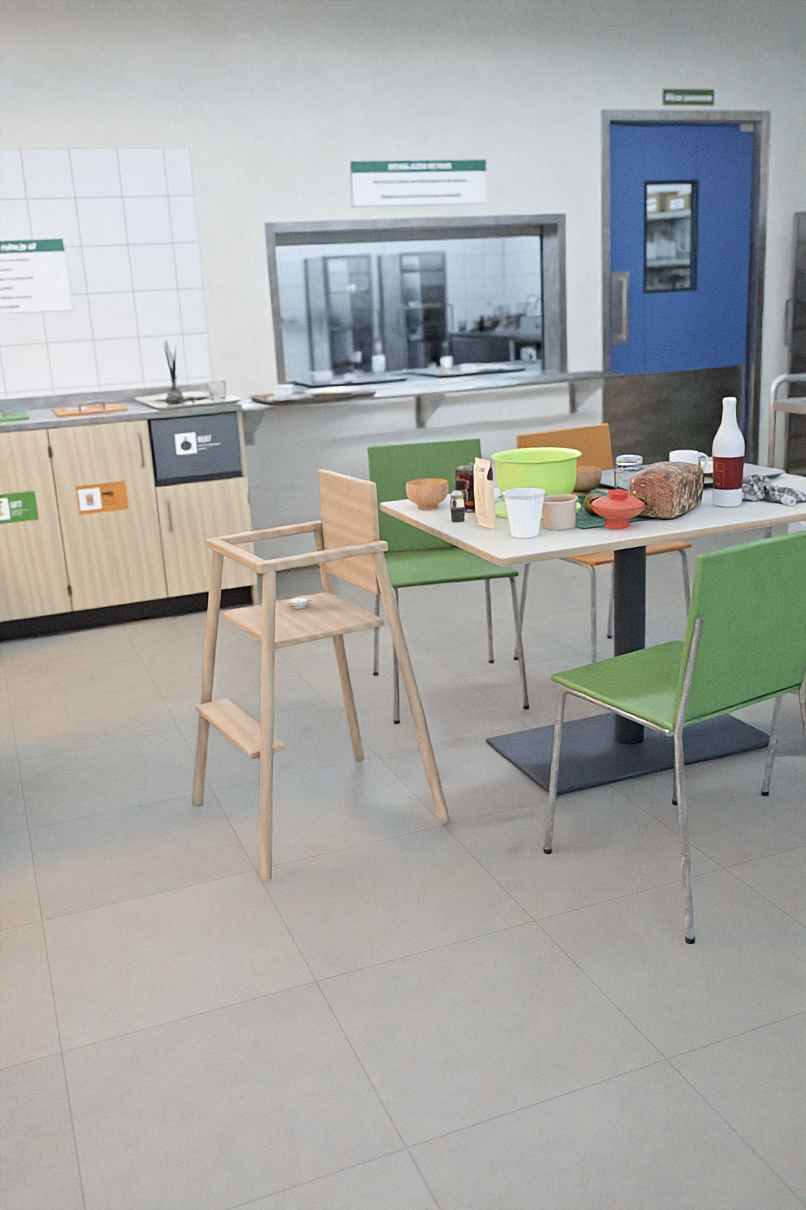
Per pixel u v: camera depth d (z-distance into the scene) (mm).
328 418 5466
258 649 4383
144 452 4634
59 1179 1787
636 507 2738
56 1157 1833
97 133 4782
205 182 4993
